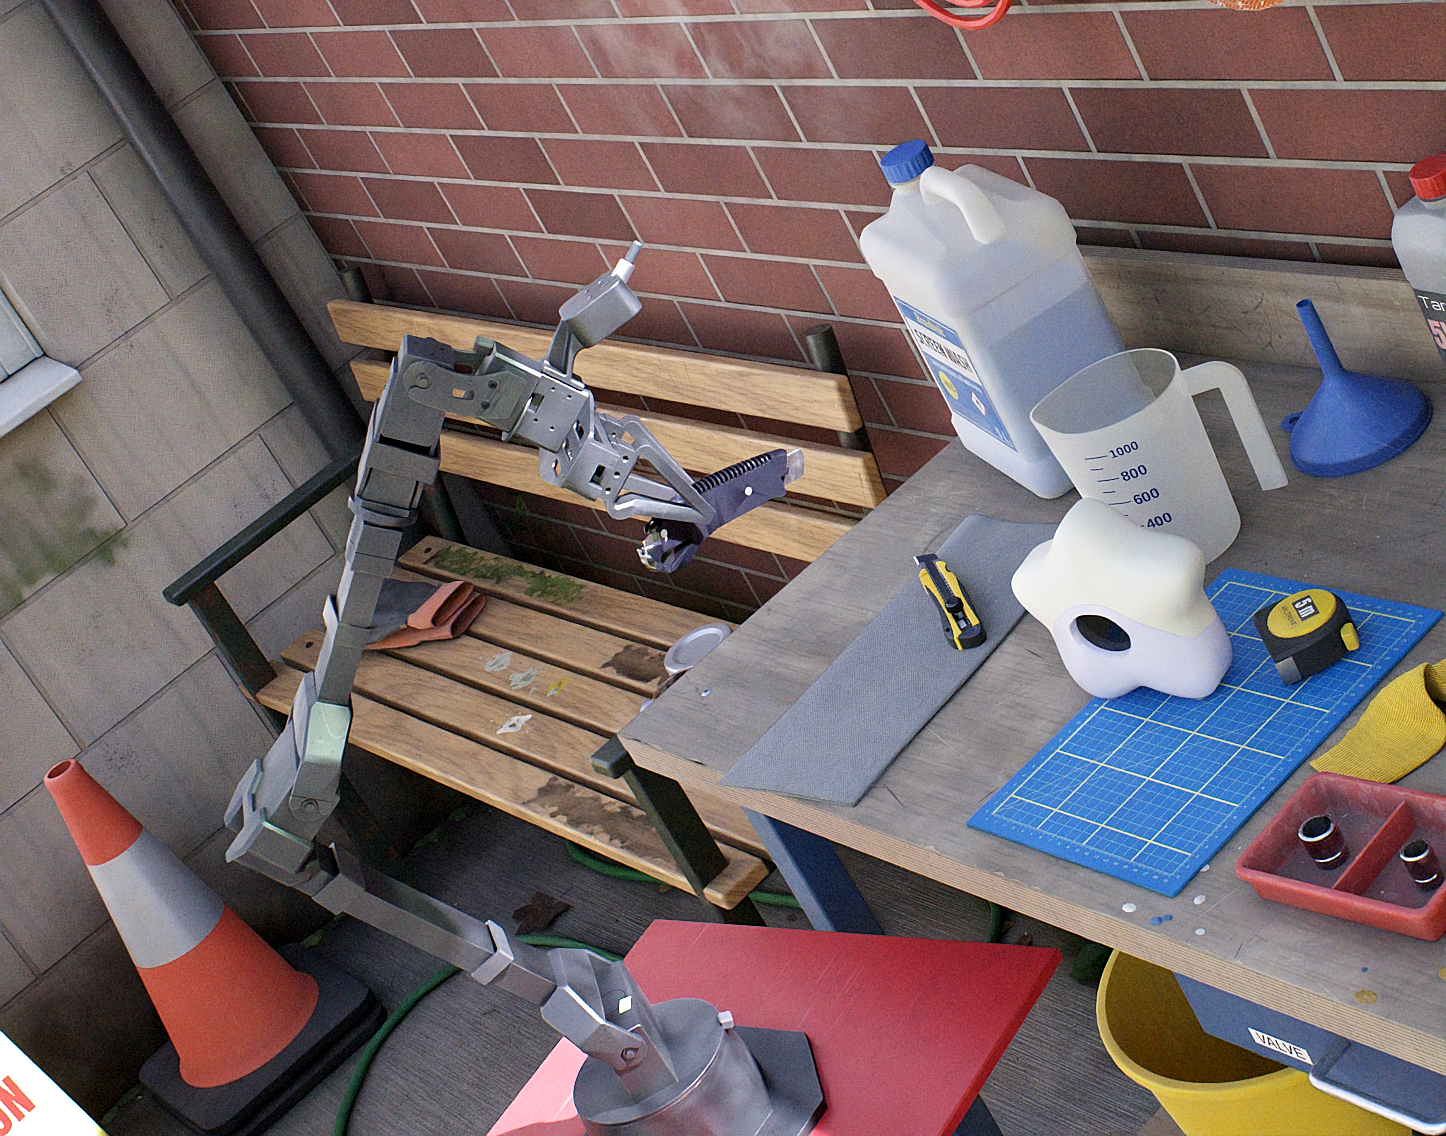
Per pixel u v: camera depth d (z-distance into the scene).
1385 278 2.181
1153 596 1.907
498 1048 3.560
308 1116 3.617
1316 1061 1.838
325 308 3.950
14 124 3.655
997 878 1.901
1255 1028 1.875
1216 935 1.742
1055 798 1.941
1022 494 2.354
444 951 1.911
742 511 1.880
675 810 2.826
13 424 3.642
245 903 3.948
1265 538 2.123
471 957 1.918
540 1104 2.161
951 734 2.078
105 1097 3.842
